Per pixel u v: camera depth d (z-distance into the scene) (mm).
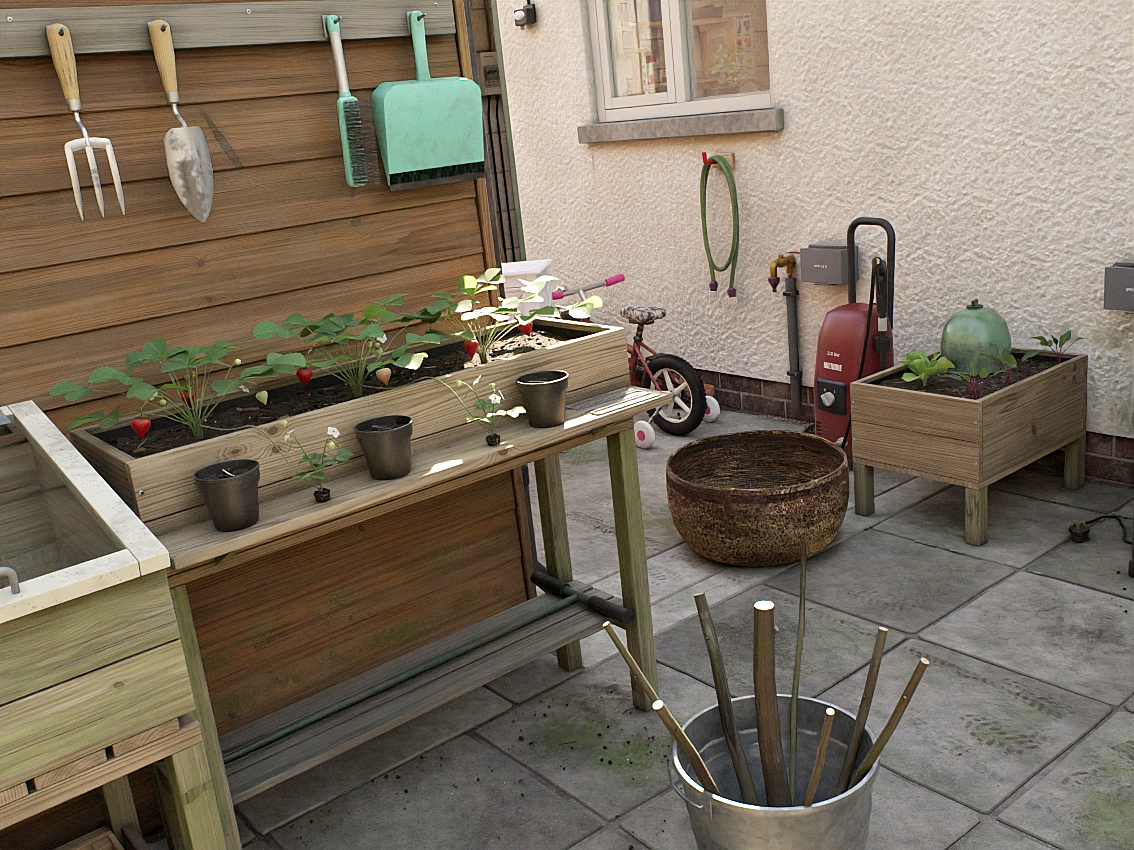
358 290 2191
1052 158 3141
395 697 2048
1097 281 3130
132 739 1344
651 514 3402
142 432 1670
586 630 2234
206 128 1955
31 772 1274
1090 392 3229
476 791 2111
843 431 3549
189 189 1871
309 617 2232
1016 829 1857
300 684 2242
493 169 6407
